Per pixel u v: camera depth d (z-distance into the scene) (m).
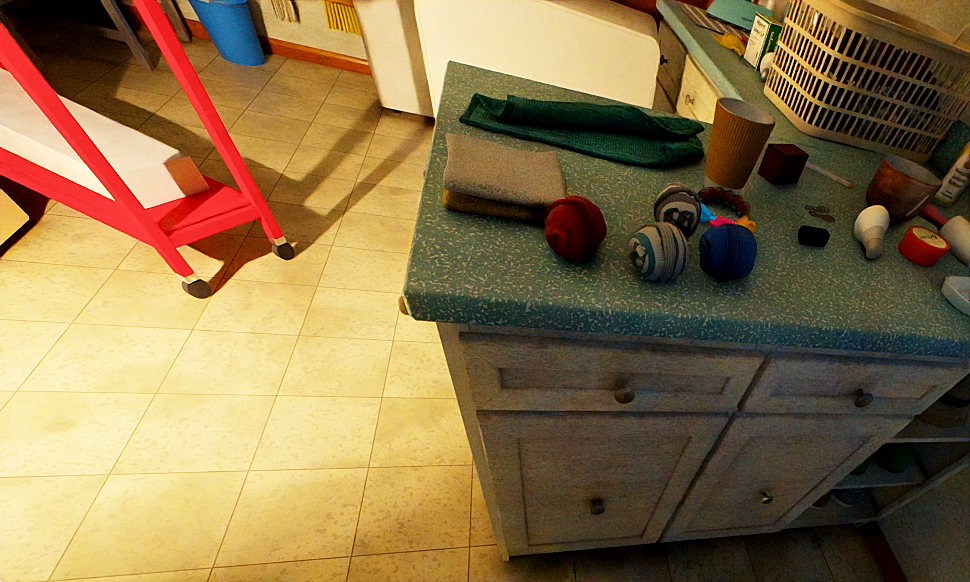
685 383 0.609
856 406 0.695
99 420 1.126
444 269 0.431
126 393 1.183
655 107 1.853
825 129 1.036
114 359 1.231
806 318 0.550
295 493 1.142
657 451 0.751
